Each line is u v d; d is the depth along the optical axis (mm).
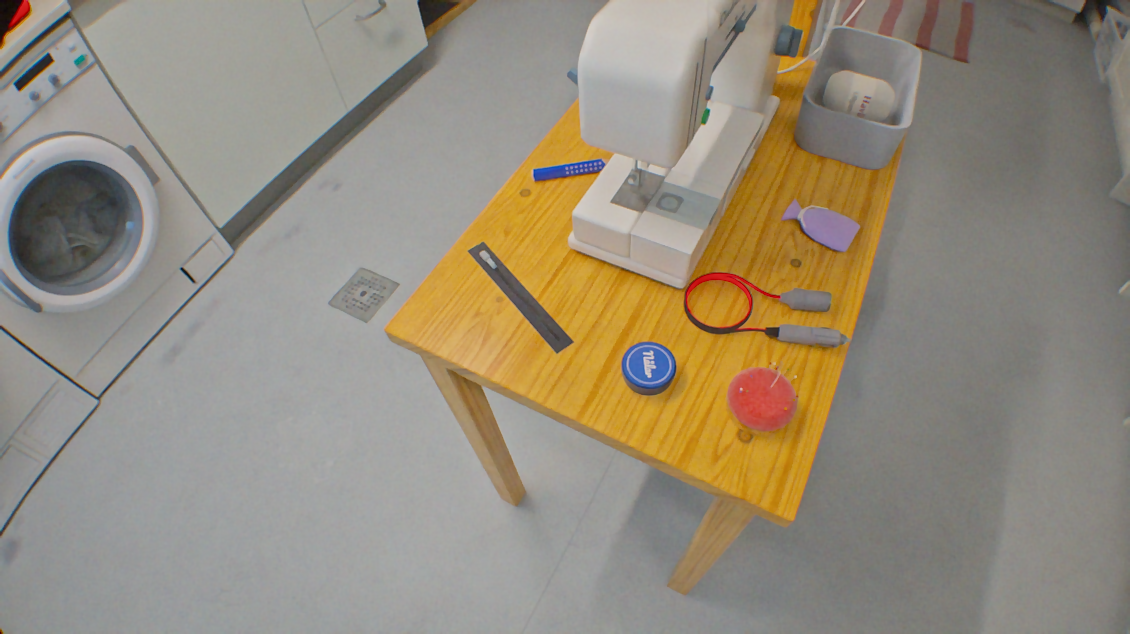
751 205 742
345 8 1736
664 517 1249
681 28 462
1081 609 1071
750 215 732
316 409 1432
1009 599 1103
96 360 1422
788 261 687
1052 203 1734
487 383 627
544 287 681
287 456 1363
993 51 2251
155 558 1226
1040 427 1312
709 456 556
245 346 1550
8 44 920
